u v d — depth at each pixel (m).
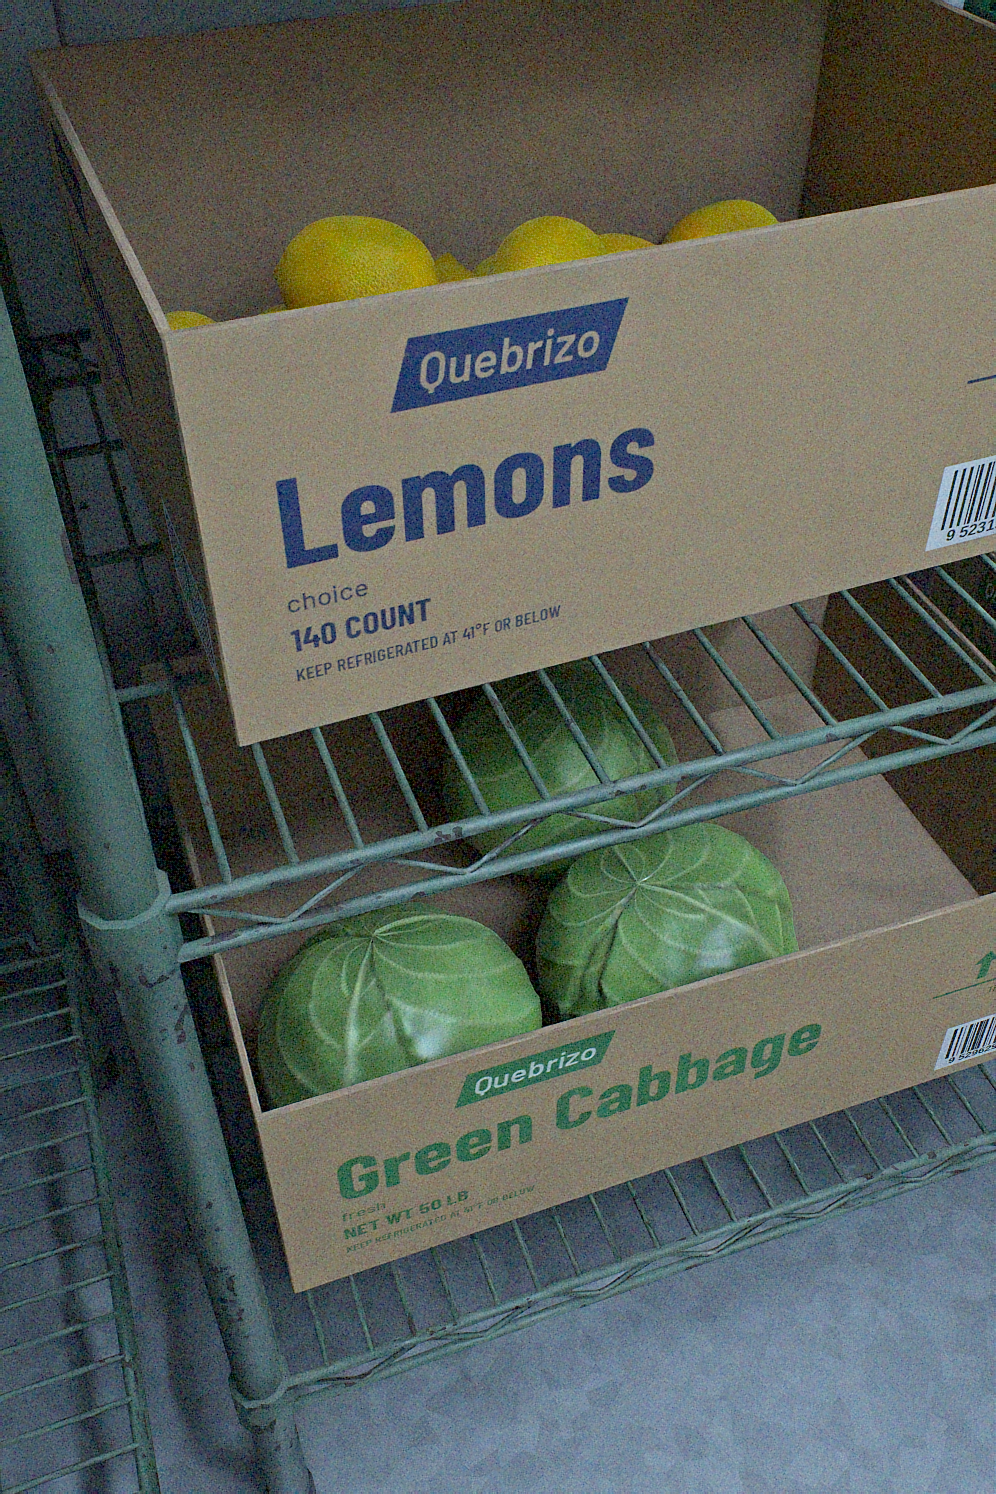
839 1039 0.799
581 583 0.552
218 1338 0.927
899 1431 0.881
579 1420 0.886
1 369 0.345
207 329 0.430
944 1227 0.981
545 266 0.462
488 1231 0.981
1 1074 1.080
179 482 0.490
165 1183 1.010
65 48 0.636
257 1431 0.747
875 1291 0.947
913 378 0.550
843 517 0.584
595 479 0.522
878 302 0.520
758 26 0.751
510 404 0.488
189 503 0.476
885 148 0.743
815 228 0.489
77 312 0.863
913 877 0.991
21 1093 1.067
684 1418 0.887
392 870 0.999
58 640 0.397
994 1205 0.994
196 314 0.677
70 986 0.931
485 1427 0.884
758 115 0.784
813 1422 0.885
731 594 0.588
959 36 0.671
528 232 0.653
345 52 0.681
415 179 0.733
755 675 1.113
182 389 0.439
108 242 0.506
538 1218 0.988
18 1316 0.939
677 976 0.775
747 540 0.571
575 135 0.751
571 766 0.893
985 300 0.539
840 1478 0.861
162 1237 0.980
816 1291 0.947
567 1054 0.713
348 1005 0.742
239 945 0.506
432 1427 0.884
